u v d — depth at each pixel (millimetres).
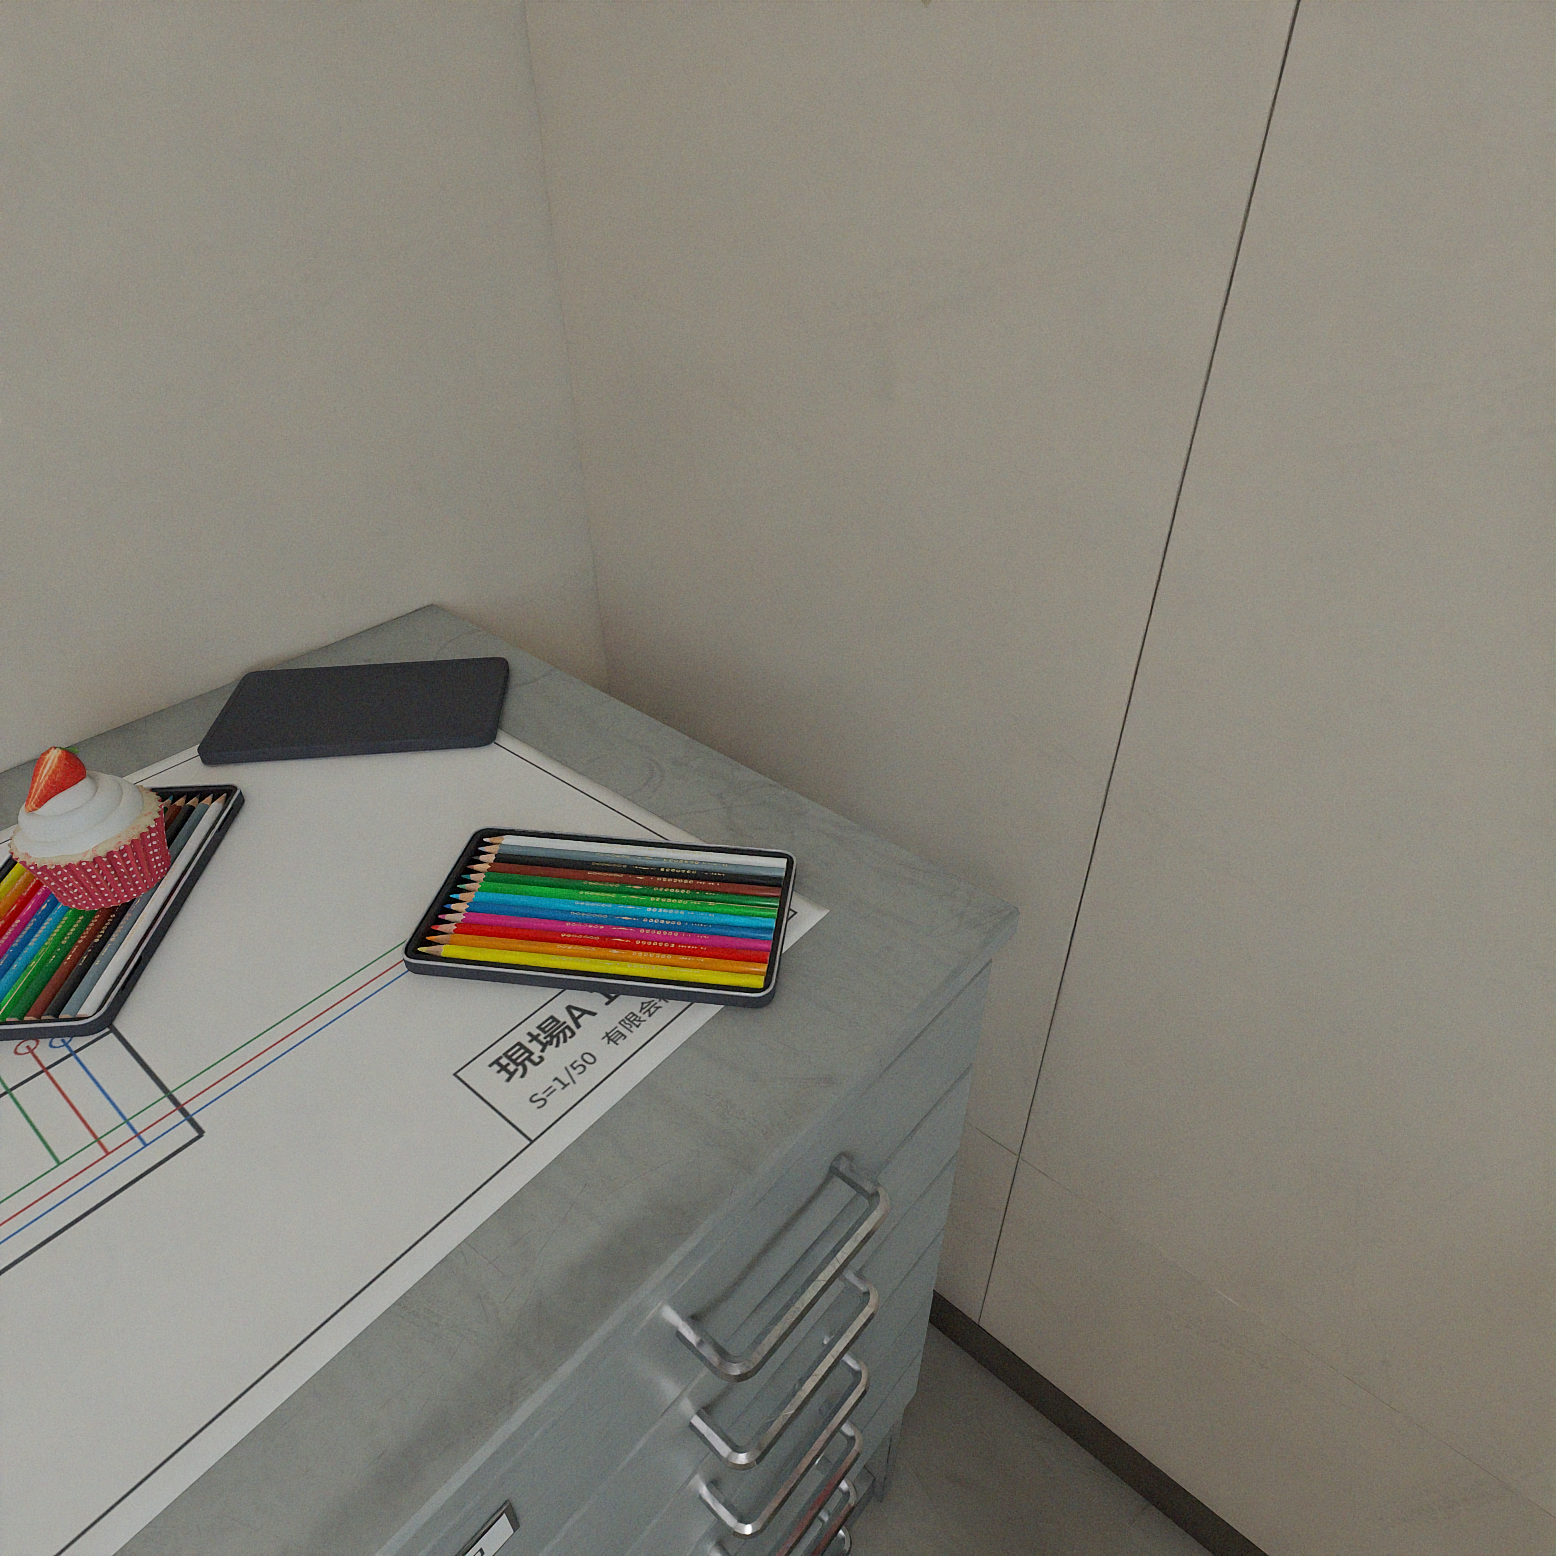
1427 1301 679
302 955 500
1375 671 516
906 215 574
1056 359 554
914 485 656
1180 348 508
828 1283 421
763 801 601
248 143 603
